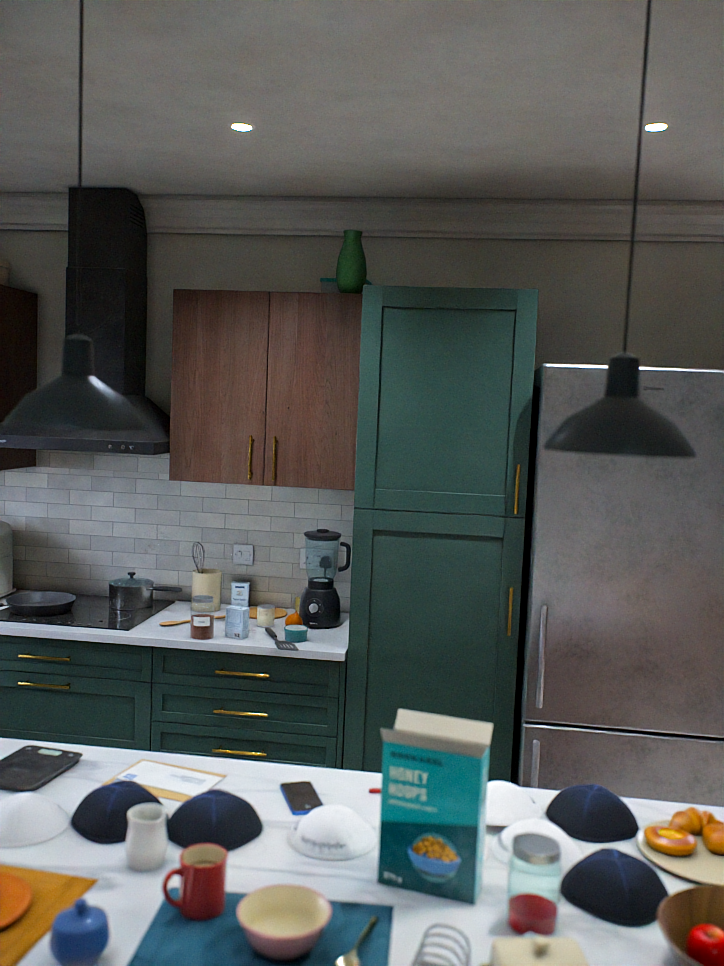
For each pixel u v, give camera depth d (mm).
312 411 3386
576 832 1849
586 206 3433
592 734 2993
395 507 3131
